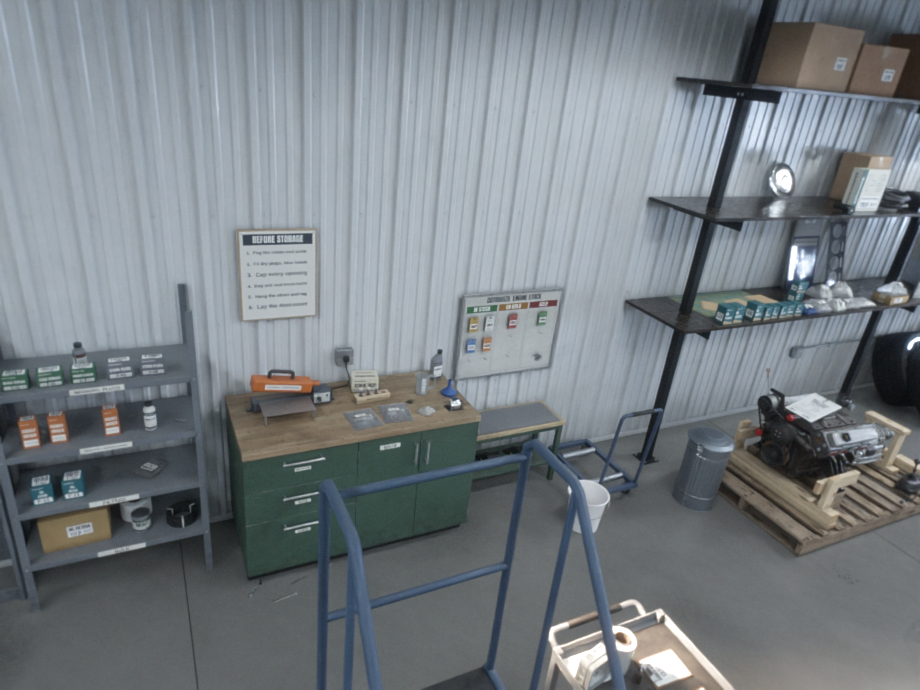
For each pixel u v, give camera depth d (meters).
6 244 2.903
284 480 3.334
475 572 1.830
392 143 3.484
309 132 3.250
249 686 3.012
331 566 3.744
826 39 3.855
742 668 3.388
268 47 3.022
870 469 5.088
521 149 3.831
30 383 2.880
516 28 3.520
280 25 3.012
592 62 3.814
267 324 3.608
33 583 3.197
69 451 3.001
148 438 3.143
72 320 3.154
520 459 1.702
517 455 1.702
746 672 3.368
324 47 3.128
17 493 3.159
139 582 3.505
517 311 4.314
